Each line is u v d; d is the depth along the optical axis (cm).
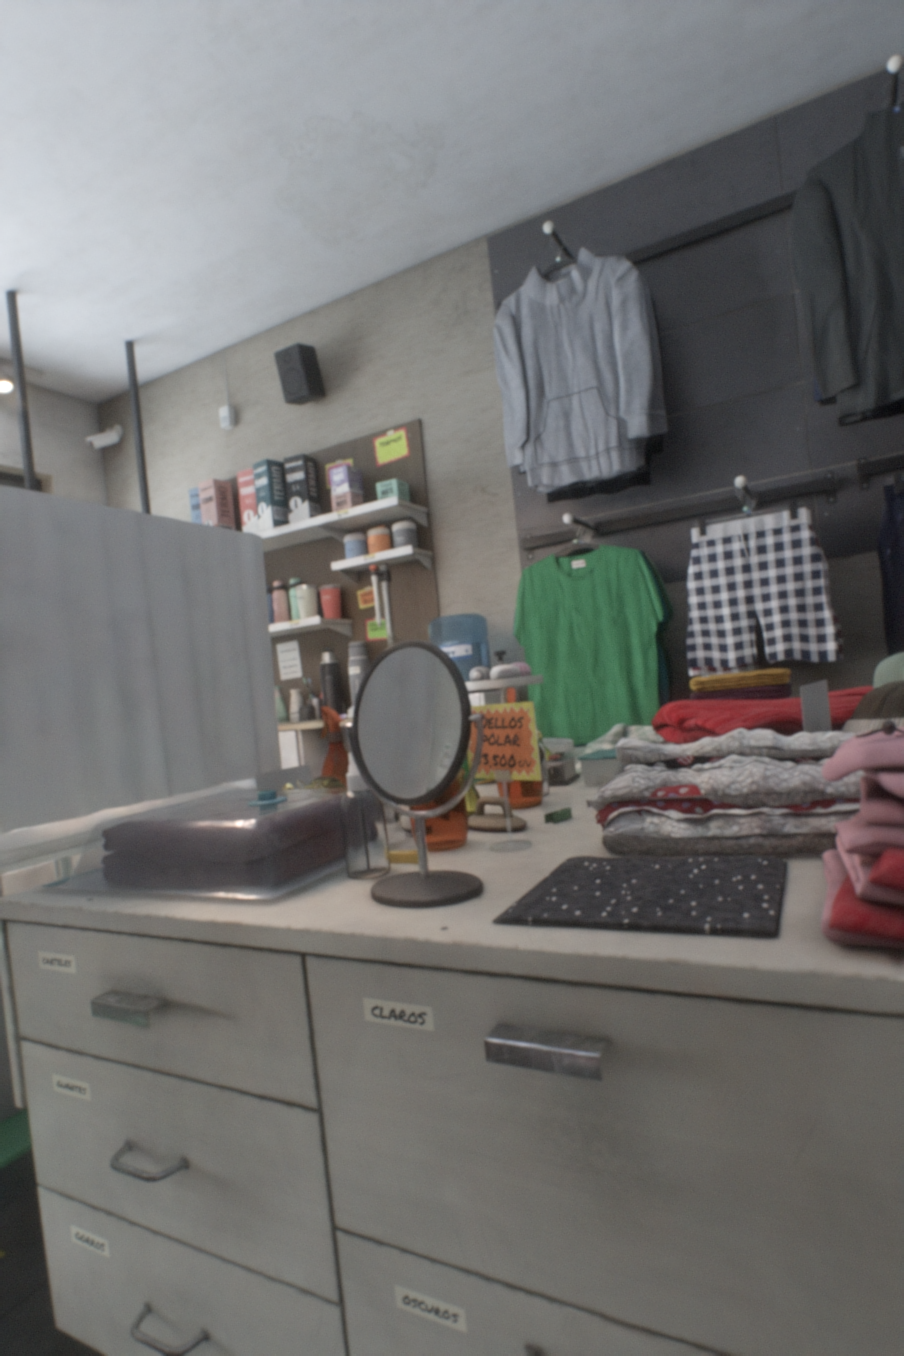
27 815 129.7
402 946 71.3
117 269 280.4
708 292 245.9
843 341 192.3
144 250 270.7
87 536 143.9
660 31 199.8
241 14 181.8
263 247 276.8
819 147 227.8
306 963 77.9
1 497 129.2
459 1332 71.4
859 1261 54.0
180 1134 89.3
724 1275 58.8
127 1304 96.7
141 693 152.0
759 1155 56.9
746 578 221.5
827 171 193.3
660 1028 60.1
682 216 248.3
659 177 251.1
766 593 219.7
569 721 250.6
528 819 124.7
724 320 244.0
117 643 148.0
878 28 205.1
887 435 224.0
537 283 240.1
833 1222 54.7
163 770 153.3
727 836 86.1
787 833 84.0
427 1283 72.9
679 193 248.3
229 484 343.3
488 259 283.2
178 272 286.6
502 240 279.7
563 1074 61.2
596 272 231.8
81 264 274.8
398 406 306.3
